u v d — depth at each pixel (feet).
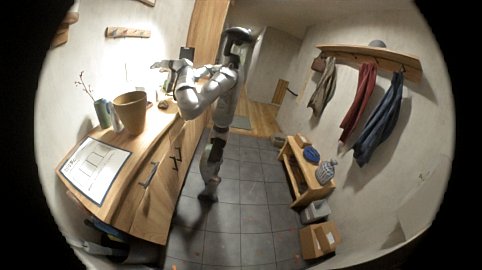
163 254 1.496
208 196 3.131
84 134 0.781
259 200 3.693
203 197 3.232
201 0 2.747
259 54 9.797
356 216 1.857
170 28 2.354
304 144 4.300
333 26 3.479
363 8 1.516
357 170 2.409
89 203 0.346
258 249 2.258
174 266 1.336
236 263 1.834
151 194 1.303
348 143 2.968
